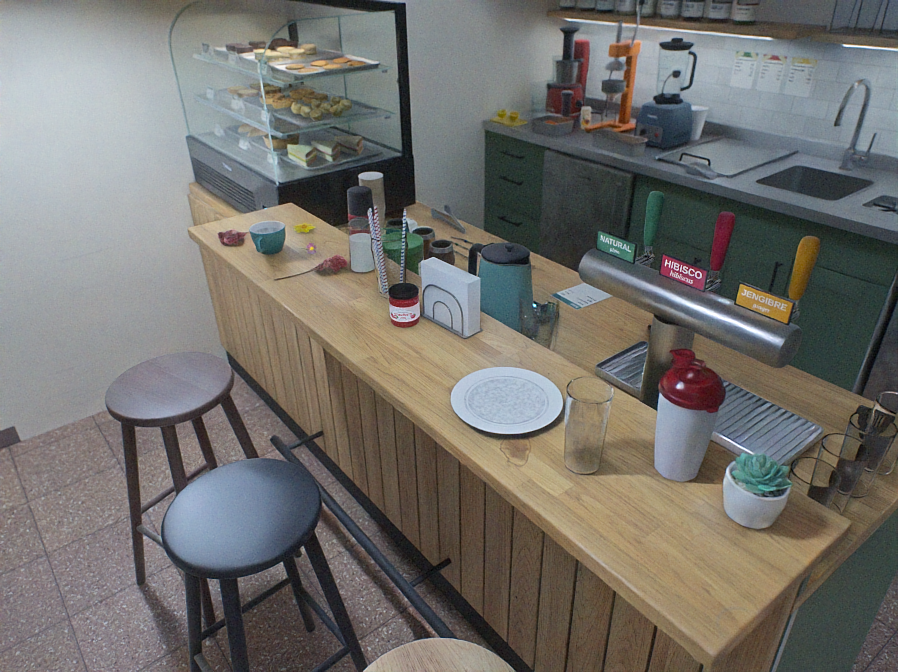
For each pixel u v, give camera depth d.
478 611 1.918
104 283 2.761
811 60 2.851
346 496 2.495
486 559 1.773
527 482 1.045
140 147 2.640
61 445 2.780
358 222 1.635
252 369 2.918
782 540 0.942
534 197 3.541
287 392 2.640
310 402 2.465
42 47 2.331
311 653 1.960
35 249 2.560
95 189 2.602
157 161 2.698
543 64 3.747
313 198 2.228
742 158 2.930
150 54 2.536
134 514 2.030
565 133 3.349
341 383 2.167
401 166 2.394
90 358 2.848
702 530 0.958
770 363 1.082
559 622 1.585
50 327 2.703
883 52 2.648
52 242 2.585
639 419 1.174
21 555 2.297
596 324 1.754
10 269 2.537
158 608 2.103
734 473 0.944
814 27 2.736
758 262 2.667
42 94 2.383
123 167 2.631
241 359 3.003
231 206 2.559
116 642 2.008
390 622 2.041
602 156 3.073
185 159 2.761
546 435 1.141
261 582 2.175
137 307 2.883
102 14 2.398
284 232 1.792
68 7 2.332
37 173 2.466
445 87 3.404
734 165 2.830
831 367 2.587
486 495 1.659
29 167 2.444
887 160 2.744
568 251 3.425
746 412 1.388
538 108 3.852
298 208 2.101
